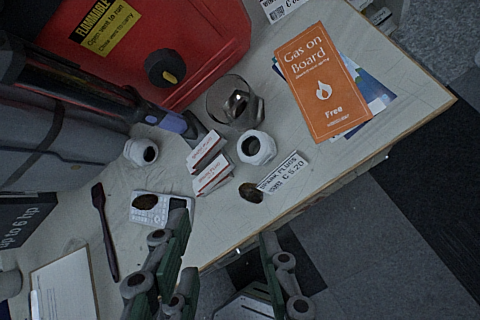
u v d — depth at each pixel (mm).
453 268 1029
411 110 372
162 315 1672
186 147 559
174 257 137
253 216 468
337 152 413
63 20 294
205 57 446
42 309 730
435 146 1101
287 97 463
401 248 1116
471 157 1041
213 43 427
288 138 454
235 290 1455
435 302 1043
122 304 595
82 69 359
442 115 1101
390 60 392
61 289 700
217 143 460
